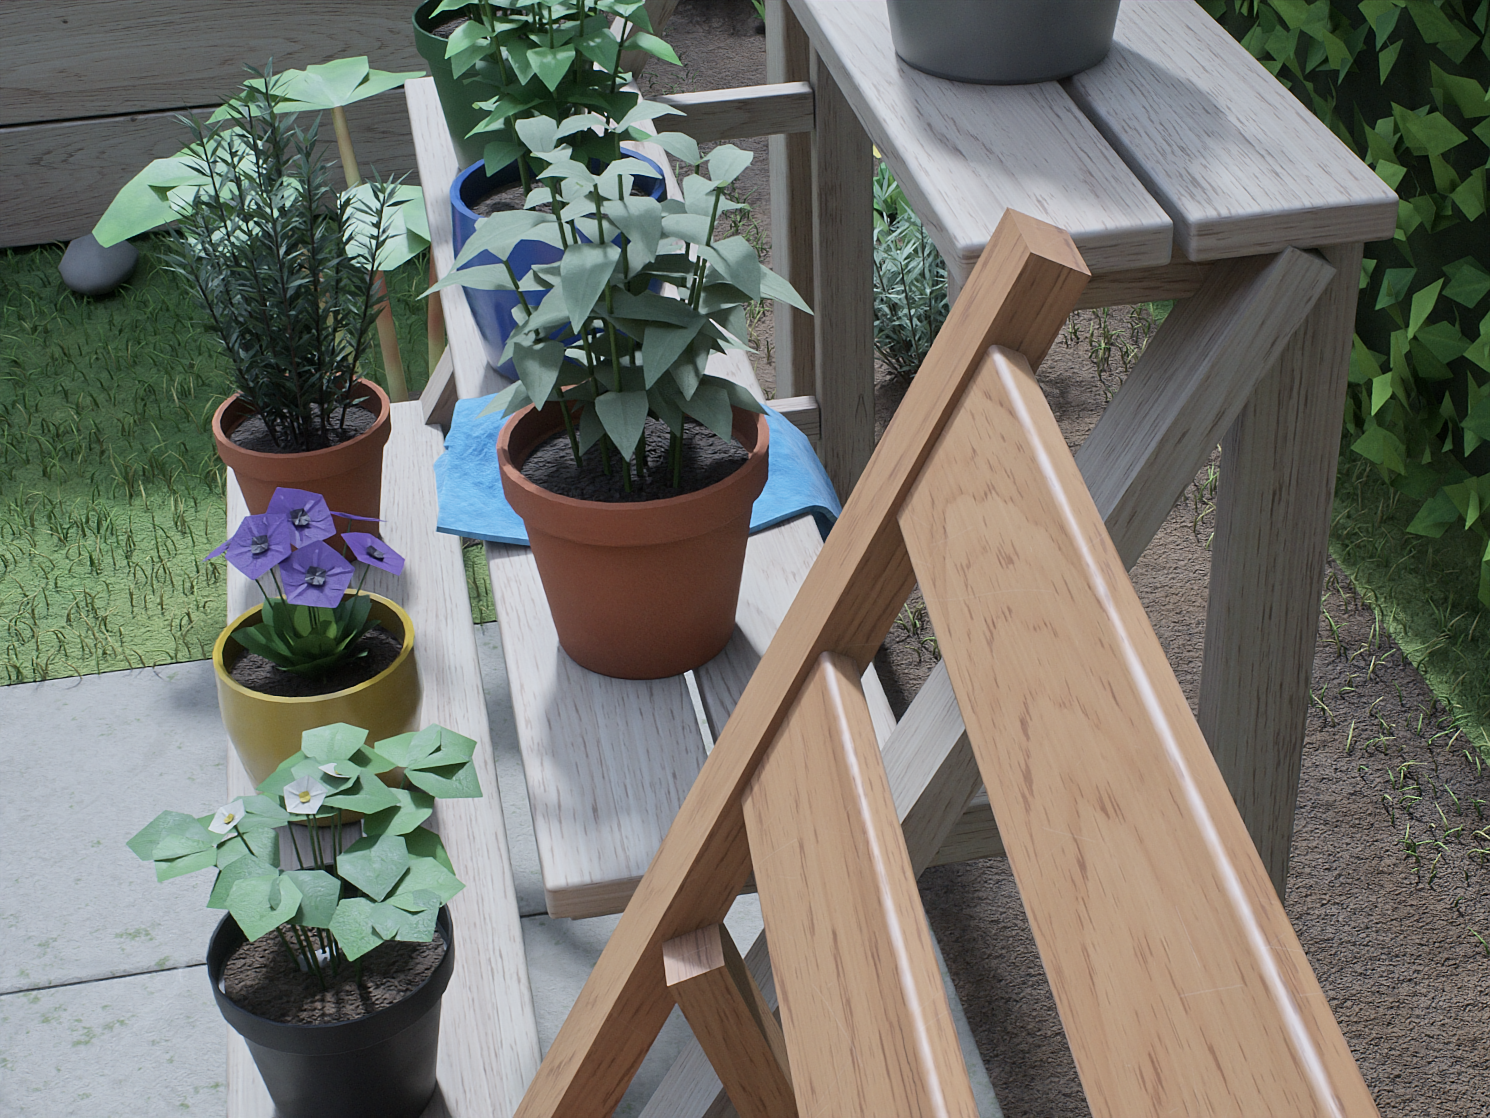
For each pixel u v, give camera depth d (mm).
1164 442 861
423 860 1074
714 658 1051
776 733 804
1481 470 1925
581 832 951
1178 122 888
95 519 2255
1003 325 729
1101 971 554
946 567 711
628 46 1207
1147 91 915
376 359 2515
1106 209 824
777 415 1209
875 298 2349
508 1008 1237
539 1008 1664
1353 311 889
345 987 1128
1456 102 1827
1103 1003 549
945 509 725
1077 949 568
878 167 2894
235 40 2676
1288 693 984
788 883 753
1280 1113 472
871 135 922
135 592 2143
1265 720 990
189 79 2690
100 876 1804
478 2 1198
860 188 1719
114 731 1961
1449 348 1855
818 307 1770
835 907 712
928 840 943
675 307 947
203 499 2279
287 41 2688
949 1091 618
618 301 955
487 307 1242
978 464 712
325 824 1363
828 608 783
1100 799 579
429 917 1047
